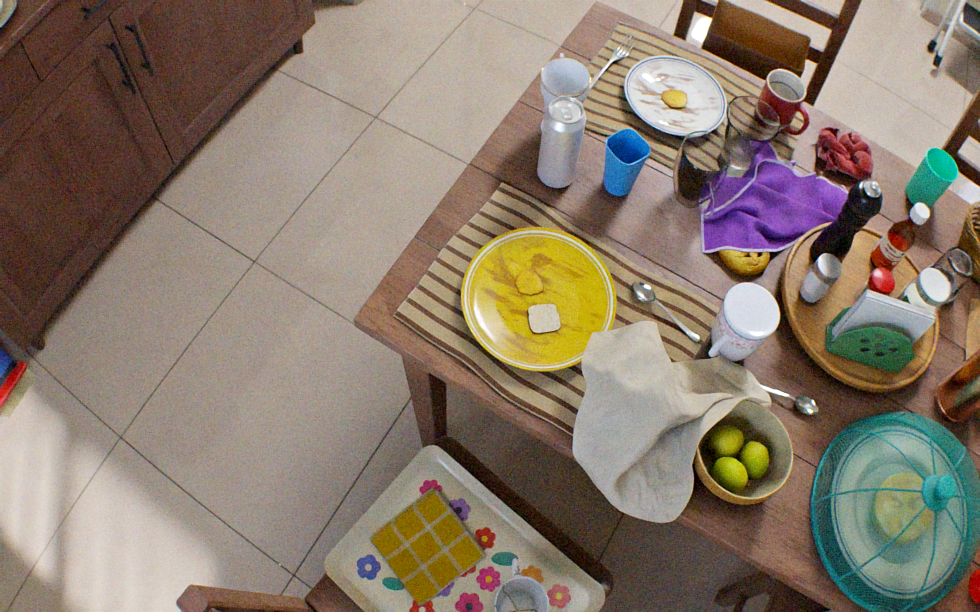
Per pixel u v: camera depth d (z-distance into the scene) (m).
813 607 1.205
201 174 2.152
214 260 2.019
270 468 1.763
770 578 1.320
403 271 1.142
